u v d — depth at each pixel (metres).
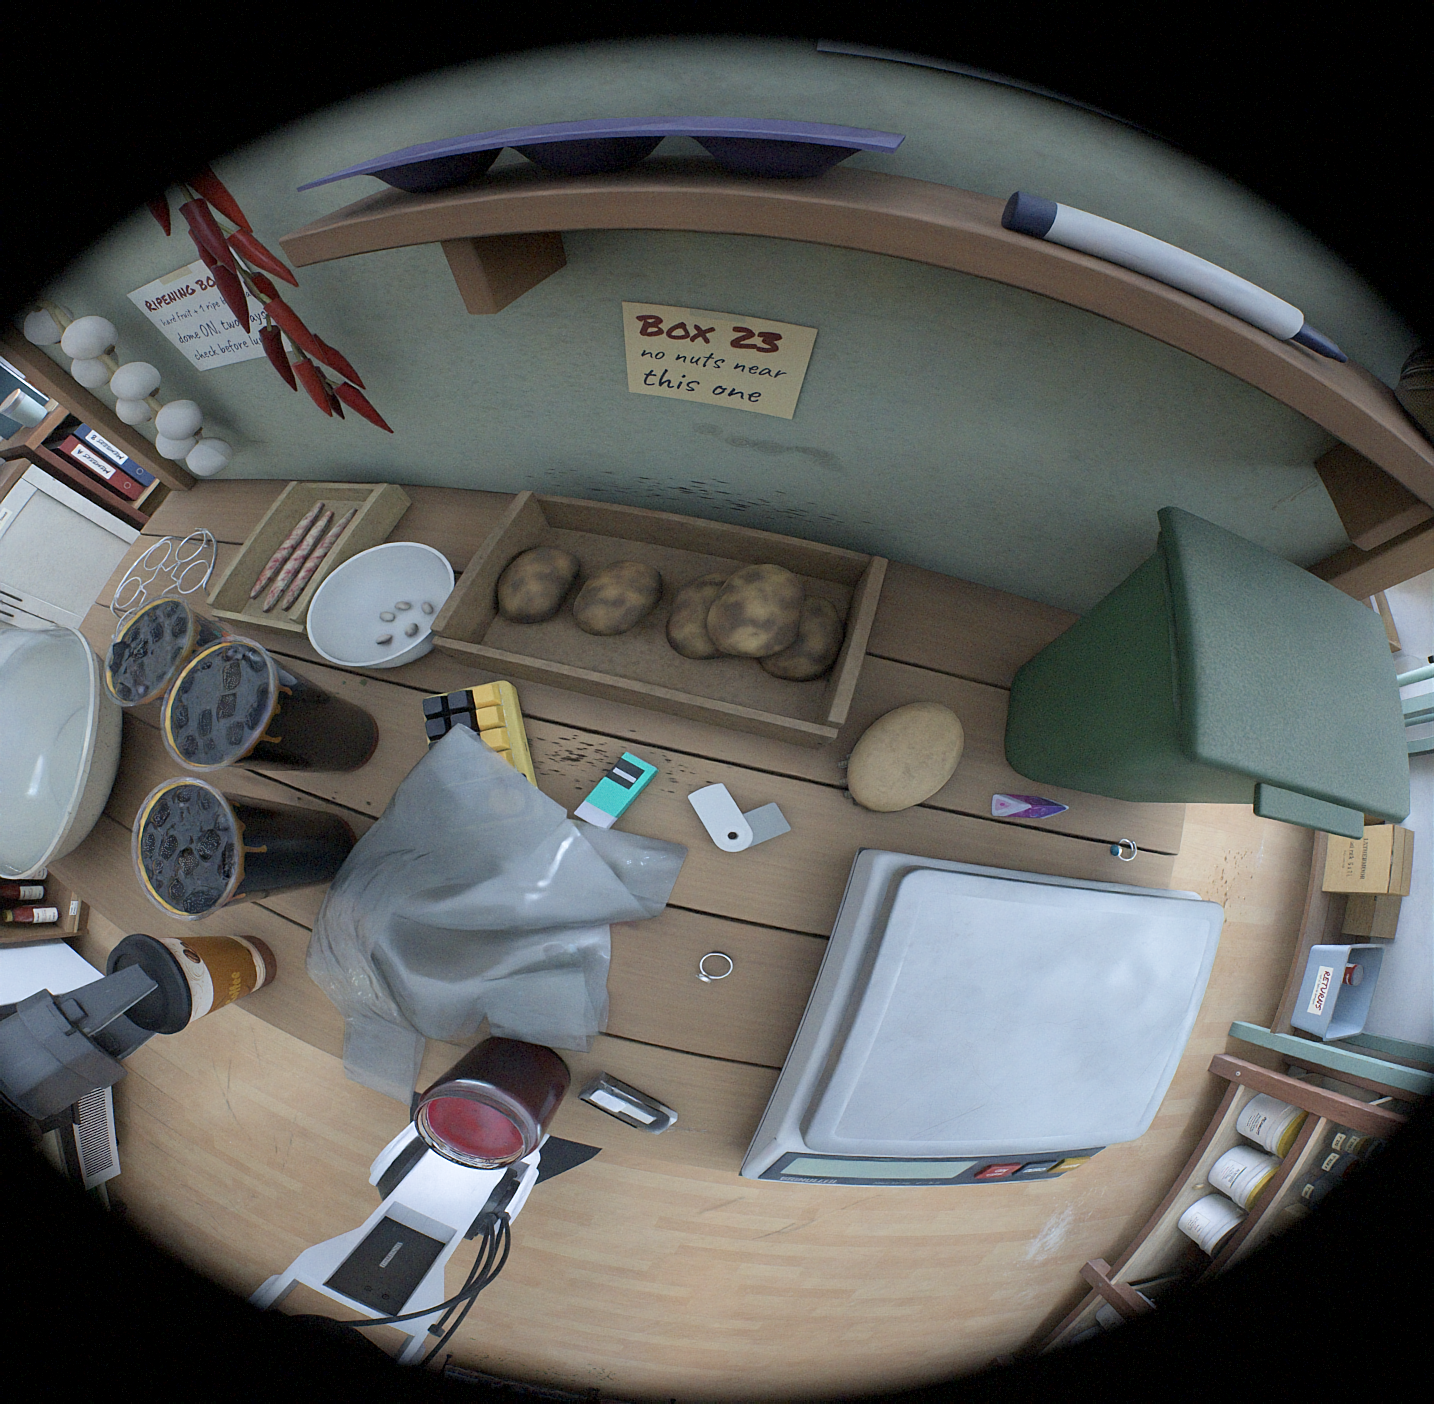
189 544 0.422
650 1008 0.311
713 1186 0.906
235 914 0.318
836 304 0.181
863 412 0.252
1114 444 0.211
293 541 0.397
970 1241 0.807
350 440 0.359
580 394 0.282
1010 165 0.083
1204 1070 0.944
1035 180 0.086
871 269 0.155
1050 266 0.084
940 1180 0.229
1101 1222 0.785
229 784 0.349
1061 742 0.281
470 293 0.147
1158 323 0.087
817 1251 0.822
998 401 0.214
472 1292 0.222
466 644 0.329
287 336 0.192
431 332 0.230
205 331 0.206
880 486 0.316
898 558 0.398
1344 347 0.087
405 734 0.363
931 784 0.313
